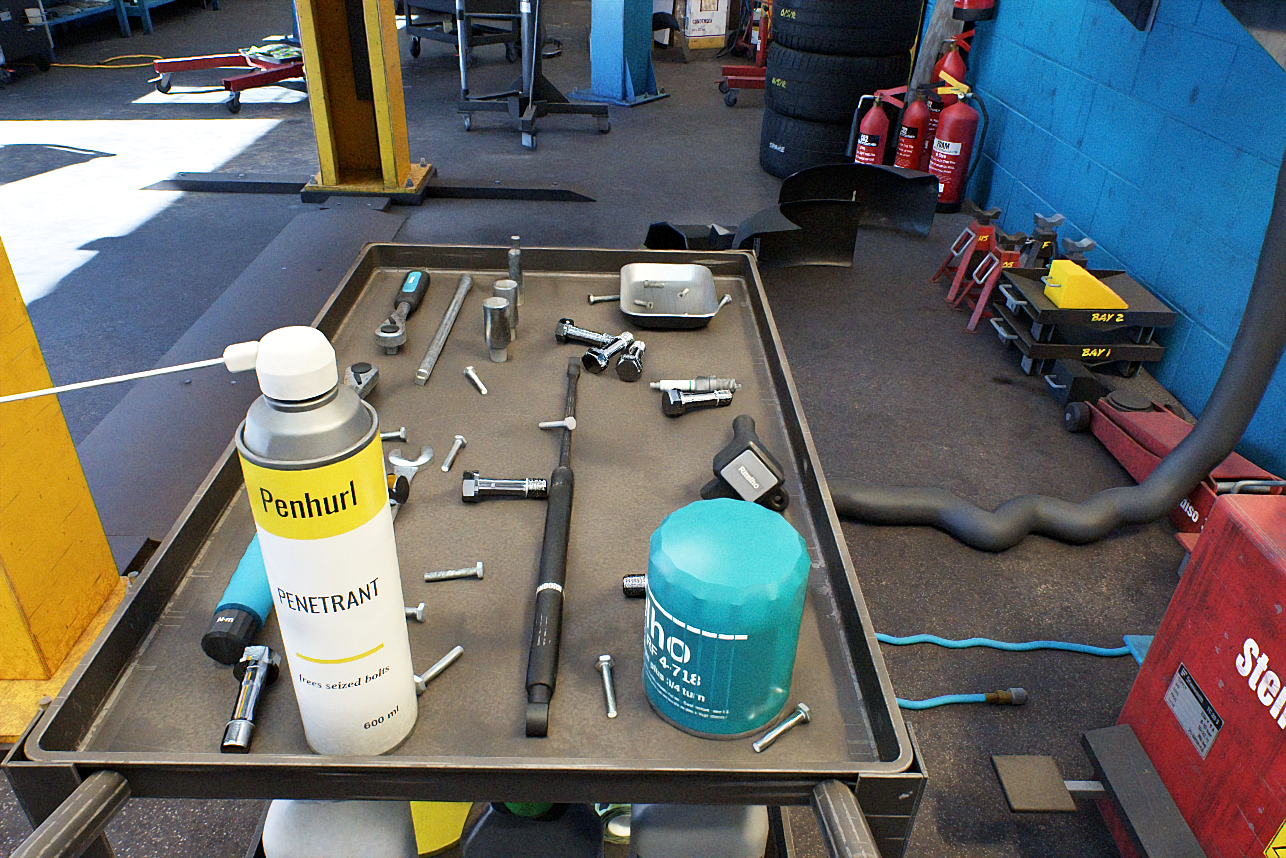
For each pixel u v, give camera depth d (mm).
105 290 3004
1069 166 3204
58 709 505
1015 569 1920
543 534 702
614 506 735
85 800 460
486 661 589
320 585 448
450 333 996
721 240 3260
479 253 1131
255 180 3897
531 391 892
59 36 7013
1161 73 2668
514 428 833
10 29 5490
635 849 657
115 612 570
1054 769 1287
